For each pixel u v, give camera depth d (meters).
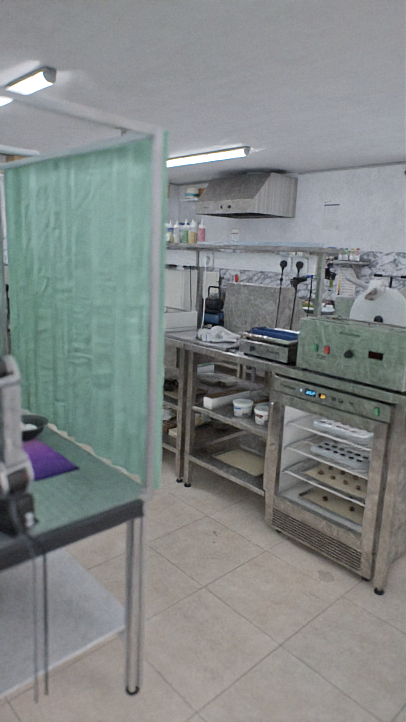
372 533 2.136
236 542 2.507
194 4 1.876
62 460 1.682
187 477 3.042
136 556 1.519
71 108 1.121
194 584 2.177
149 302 1.379
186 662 1.767
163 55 2.371
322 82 2.627
